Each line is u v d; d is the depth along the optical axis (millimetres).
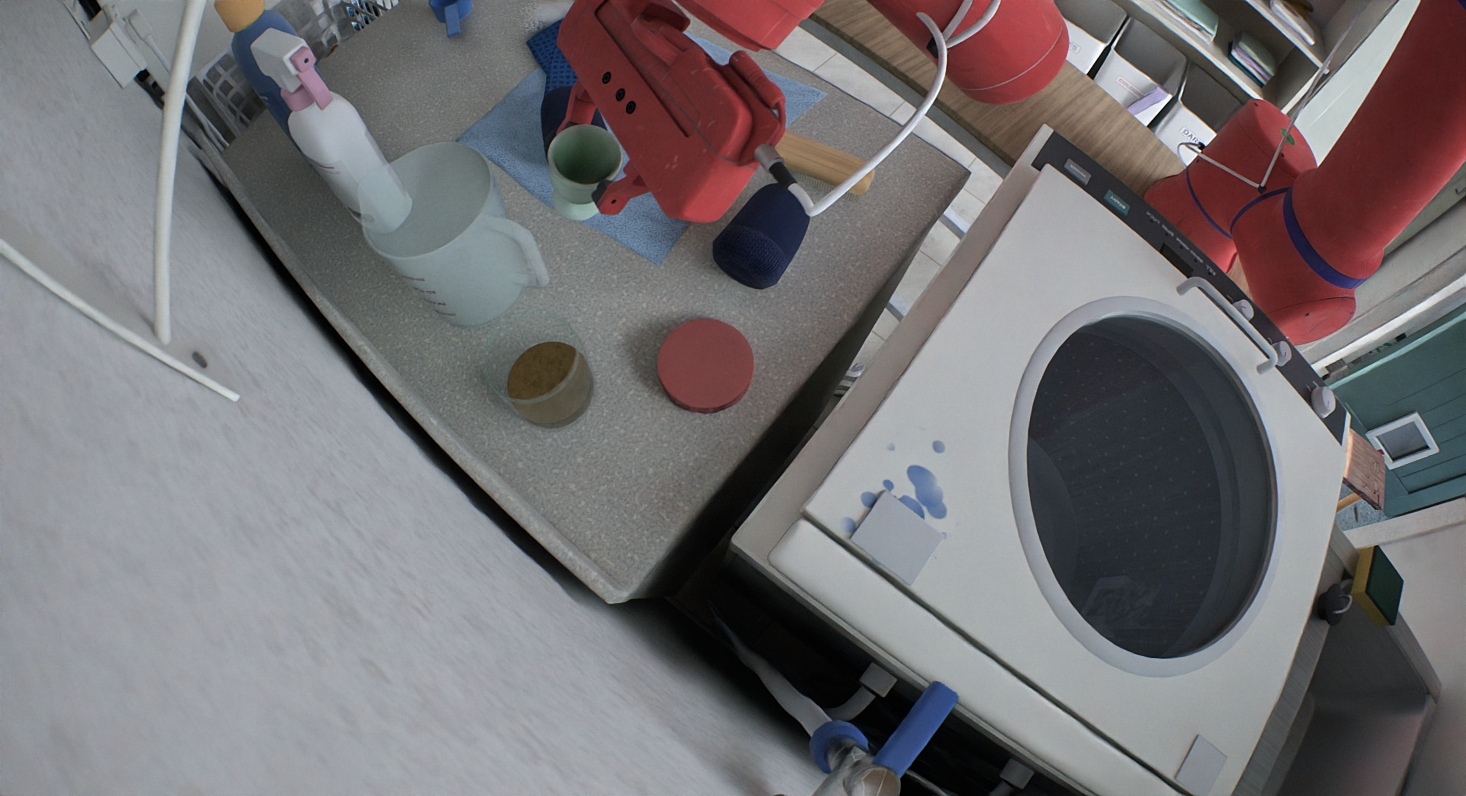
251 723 64
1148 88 1506
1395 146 305
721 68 312
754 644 1021
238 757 55
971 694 404
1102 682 412
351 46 666
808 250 578
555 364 505
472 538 331
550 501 489
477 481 432
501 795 108
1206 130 1451
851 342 775
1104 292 529
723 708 447
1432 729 406
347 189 481
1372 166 349
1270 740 431
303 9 942
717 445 513
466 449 455
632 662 365
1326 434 500
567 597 405
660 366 516
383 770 84
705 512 609
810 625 668
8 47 81
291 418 214
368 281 545
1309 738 648
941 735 1001
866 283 571
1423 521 677
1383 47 742
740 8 274
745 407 525
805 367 539
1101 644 421
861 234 588
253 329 263
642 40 304
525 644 230
